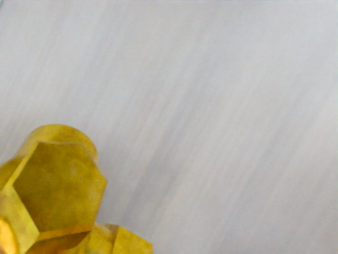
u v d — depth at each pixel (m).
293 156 0.121
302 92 0.120
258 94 0.124
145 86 0.137
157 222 0.138
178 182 0.135
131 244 0.081
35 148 0.069
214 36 0.128
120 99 0.141
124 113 0.140
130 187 0.141
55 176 0.067
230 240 0.129
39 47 0.151
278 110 0.122
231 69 0.127
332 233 0.119
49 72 0.150
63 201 0.065
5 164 0.072
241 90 0.126
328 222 0.119
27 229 0.059
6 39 0.156
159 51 0.135
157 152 0.137
